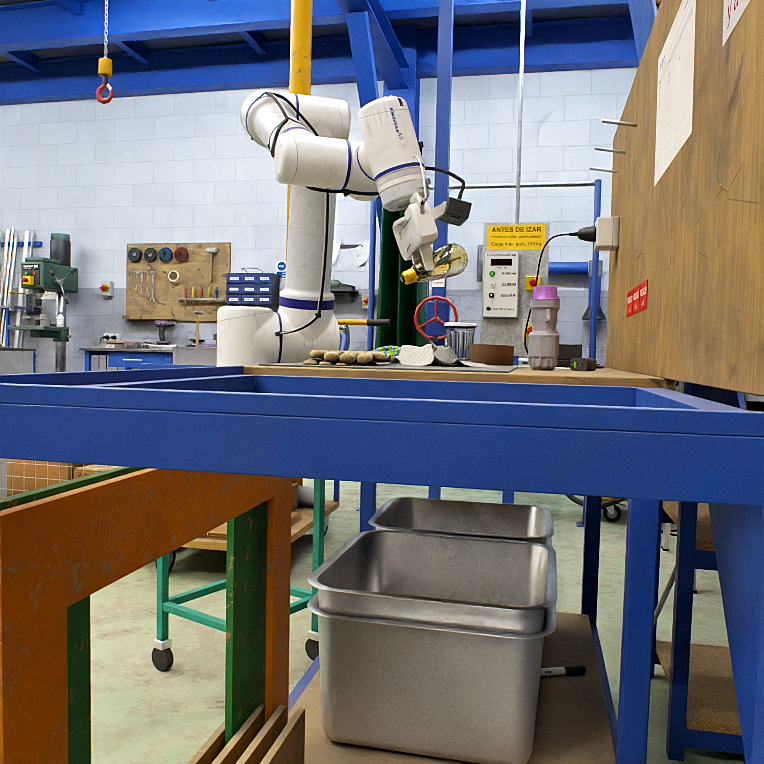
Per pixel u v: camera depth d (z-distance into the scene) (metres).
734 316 0.678
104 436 0.496
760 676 0.439
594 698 1.470
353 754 1.245
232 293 6.166
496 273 3.714
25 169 6.751
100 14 5.311
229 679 1.050
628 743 1.070
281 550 1.145
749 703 0.934
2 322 6.669
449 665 1.198
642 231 1.318
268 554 1.115
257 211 6.271
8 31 5.485
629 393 1.050
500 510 1.958
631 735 1.068
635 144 1.455
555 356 1.396
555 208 5.734
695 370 0.839
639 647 1.061
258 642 1.146
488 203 5.845
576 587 2.875
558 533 3.745
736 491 0.411
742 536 0.998
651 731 1.770
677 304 0.962
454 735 1.208
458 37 5.749
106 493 0.669
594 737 1.317
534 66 5.589
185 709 1.828
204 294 6.386
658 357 1.101
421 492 4.763
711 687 1.797
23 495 0.607
